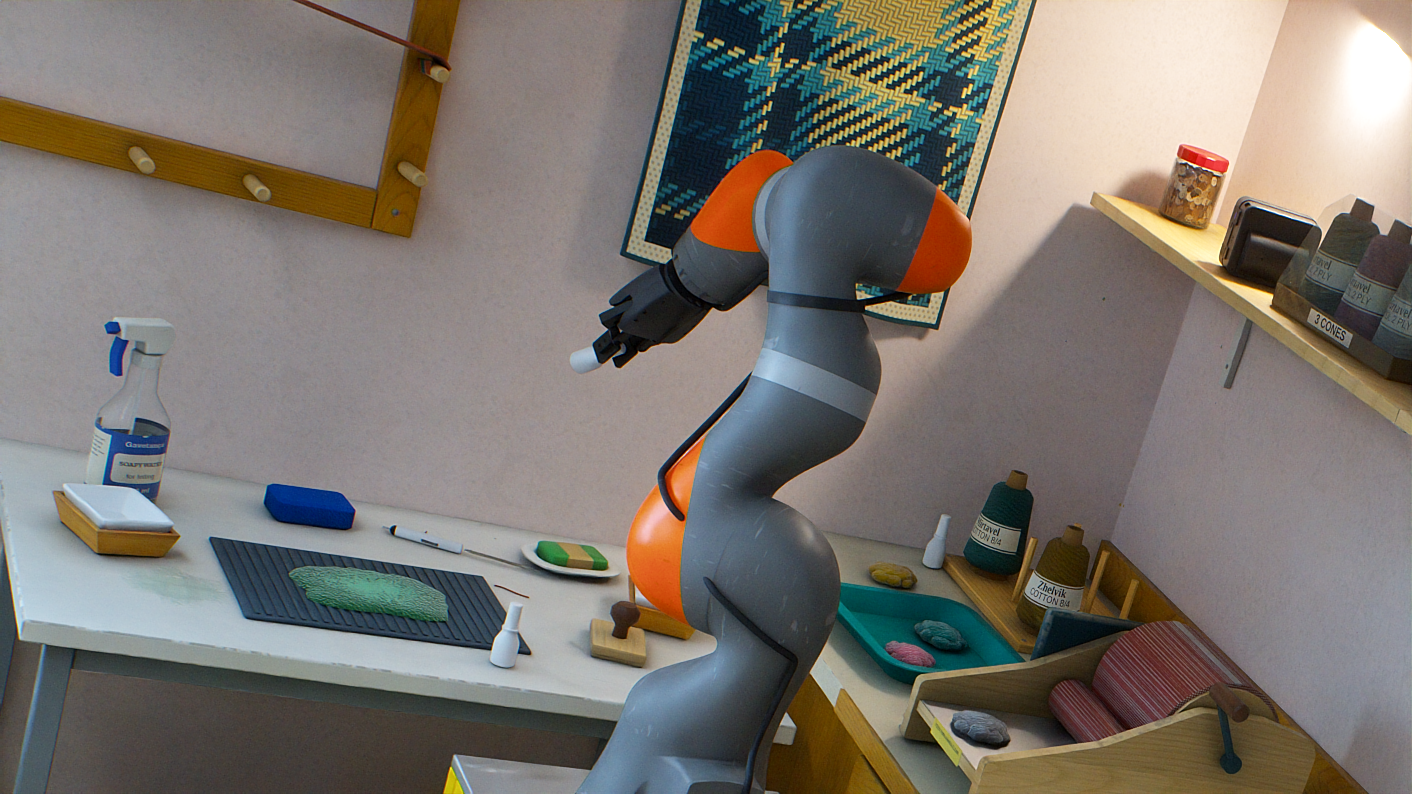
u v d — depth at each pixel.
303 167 3.475
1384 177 3.640
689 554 2.912
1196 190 3.863
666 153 3.627
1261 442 3.841
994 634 3.694
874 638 3.608
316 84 3.438
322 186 3.472
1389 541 3.518
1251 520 3.838
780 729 3.437
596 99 3.584
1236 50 3.928
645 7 3.557
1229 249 3.617
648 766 2.987
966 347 3.962
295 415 3.610
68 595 3.090
